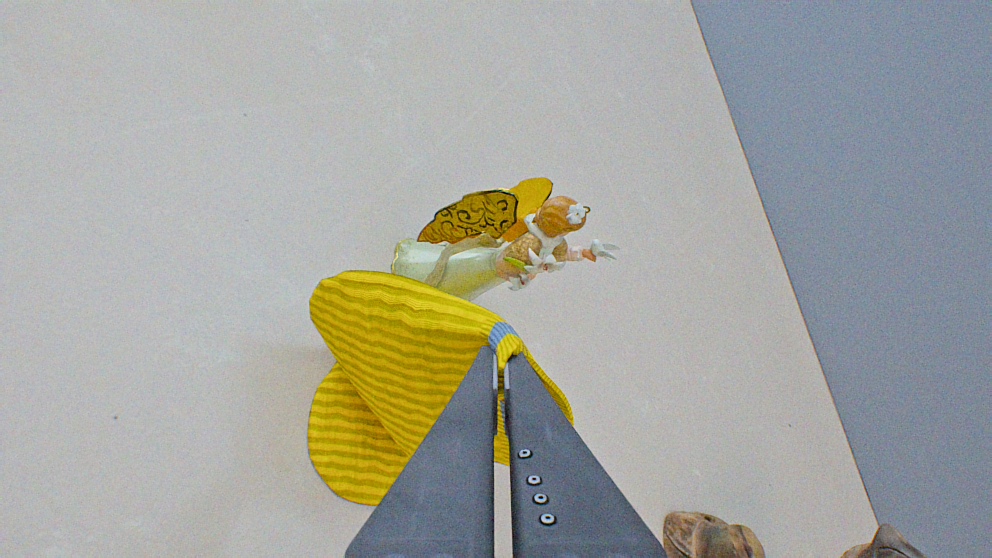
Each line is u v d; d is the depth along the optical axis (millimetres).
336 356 296
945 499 518
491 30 490
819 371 587
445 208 313
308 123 373
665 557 124
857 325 565
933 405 522
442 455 154
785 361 562
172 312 298
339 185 370
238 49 363
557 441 159
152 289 297
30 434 255
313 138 371
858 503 552
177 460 280
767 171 624
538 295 428
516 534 132
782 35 609
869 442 561
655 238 518
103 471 264
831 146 577
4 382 256
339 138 381
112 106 314
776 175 617
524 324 413
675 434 456
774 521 484
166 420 283
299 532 298
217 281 314
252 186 341
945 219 512
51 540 248
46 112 297
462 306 227
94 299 283
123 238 297
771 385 539
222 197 330
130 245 298
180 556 269
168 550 267
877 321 553
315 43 394
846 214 569
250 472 294
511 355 205
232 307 314
